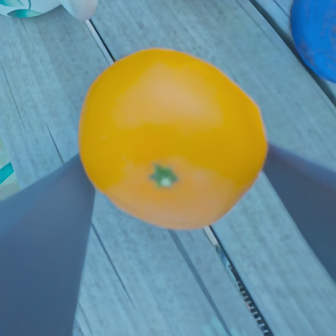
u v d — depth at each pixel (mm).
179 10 91
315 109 68
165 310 65
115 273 72
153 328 64
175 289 66
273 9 81
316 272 56
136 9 96
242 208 67
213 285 63
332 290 55
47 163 90
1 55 110
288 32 78
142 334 64
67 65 98
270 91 74
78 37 100
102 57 95
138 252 72
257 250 63
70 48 100
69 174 55
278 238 62
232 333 58
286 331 55
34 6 88
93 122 50
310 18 65
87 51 98
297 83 72
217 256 66
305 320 54
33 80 101
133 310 67
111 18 98
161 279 68
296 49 77
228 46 82
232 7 85
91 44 98
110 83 52
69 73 97
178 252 69
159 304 66
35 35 107
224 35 84
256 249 63
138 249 73
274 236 62
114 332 66
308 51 67
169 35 90
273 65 76
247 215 66
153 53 54
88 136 50
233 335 58
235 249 64
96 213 80
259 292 59
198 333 60
